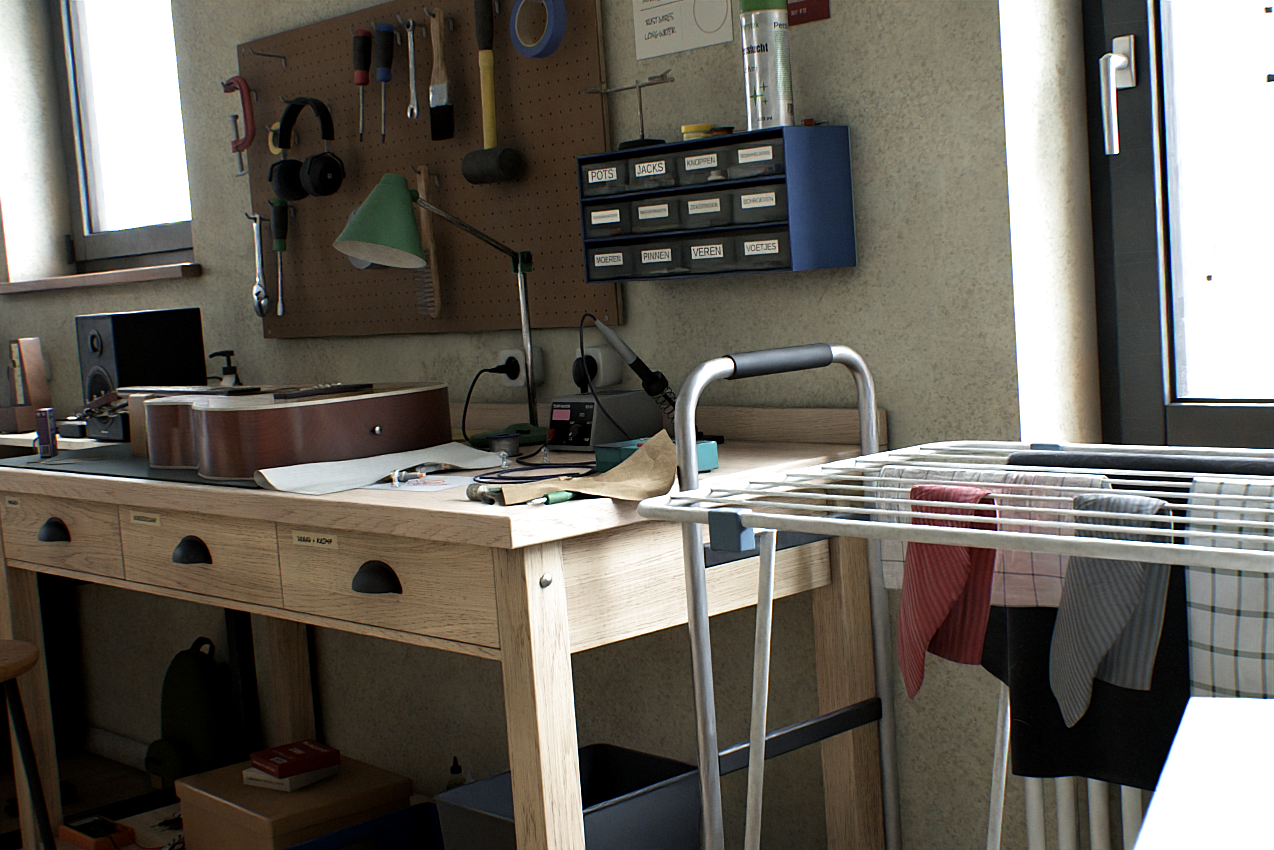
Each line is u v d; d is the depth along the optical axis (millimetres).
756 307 2555
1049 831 2278
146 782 4148
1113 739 1757
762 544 1619
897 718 2449
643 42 2661
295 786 2867
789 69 2347
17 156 4520
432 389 2631
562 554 2059
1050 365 2276
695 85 2592
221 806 2846
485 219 2967
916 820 2445
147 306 3968
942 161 2275
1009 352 2233
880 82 2335
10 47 4501
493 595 2051
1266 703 970
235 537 2494
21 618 3156
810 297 2474
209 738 3720
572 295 2822
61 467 2907
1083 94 2314
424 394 2614
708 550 2085
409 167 3112
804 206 2321
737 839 2723
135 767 4283
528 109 2848
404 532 2099
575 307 2820
